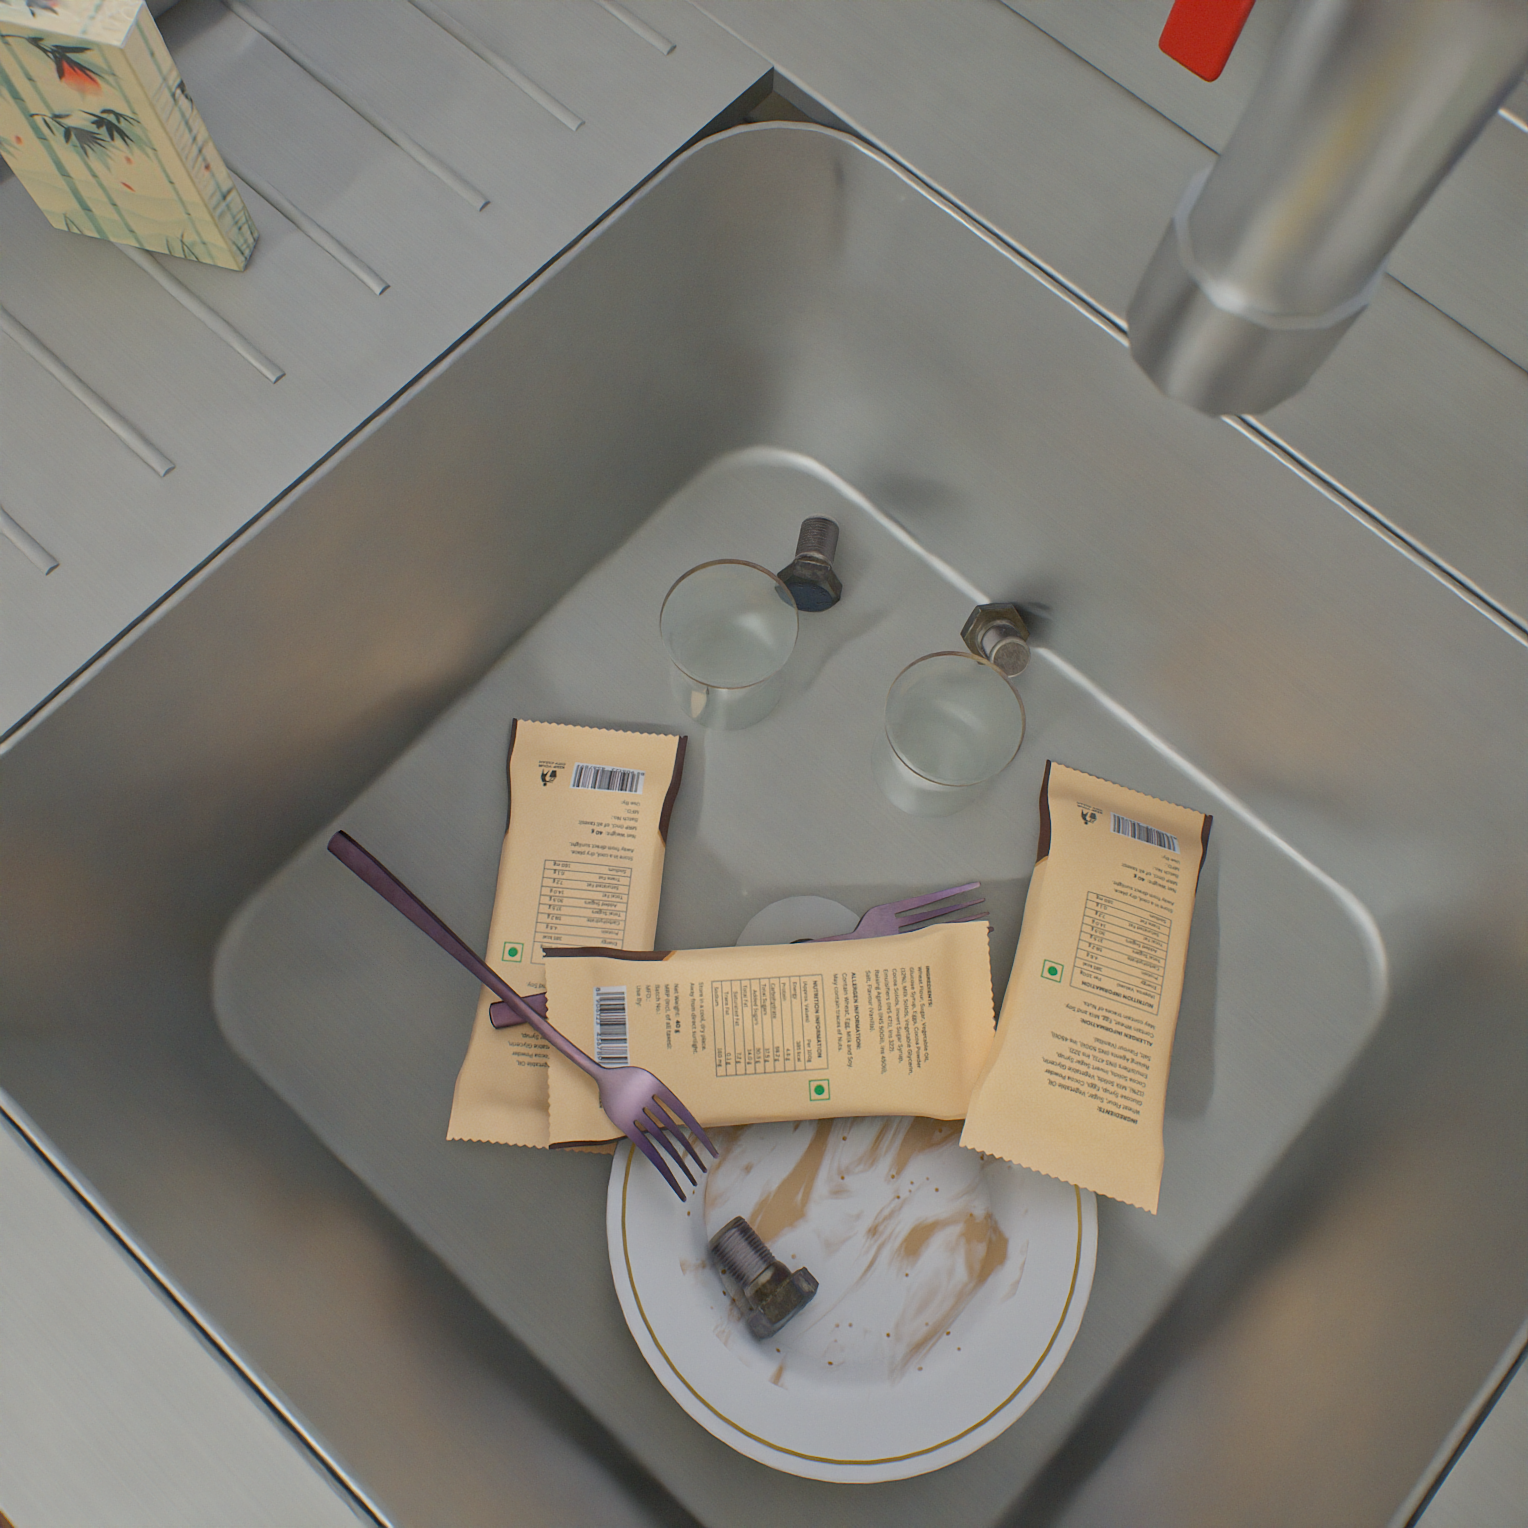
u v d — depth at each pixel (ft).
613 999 1.607
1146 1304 1.664
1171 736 1.856
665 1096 1.573
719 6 1.482
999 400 1.584
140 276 1.362
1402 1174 1.437
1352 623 1.430
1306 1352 1.332
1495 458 1.334
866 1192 1.684
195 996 1.700
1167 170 1.430
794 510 1.979
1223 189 0.396
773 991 1.609
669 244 1.511
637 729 1.873
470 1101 1.676
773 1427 1.558
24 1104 1.134
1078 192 1.418
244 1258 1.220
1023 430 1.593
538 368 1.473
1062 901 1.706
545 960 1.636
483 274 1.372
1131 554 1.619
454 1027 1.747
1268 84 0.363
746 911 1.800
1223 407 0.457
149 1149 1.259
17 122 1.213
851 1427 1.561
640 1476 1.573
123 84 1.124
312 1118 1.705
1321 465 1.327
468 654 1.807
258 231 1.371
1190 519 1.495
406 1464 1.127
